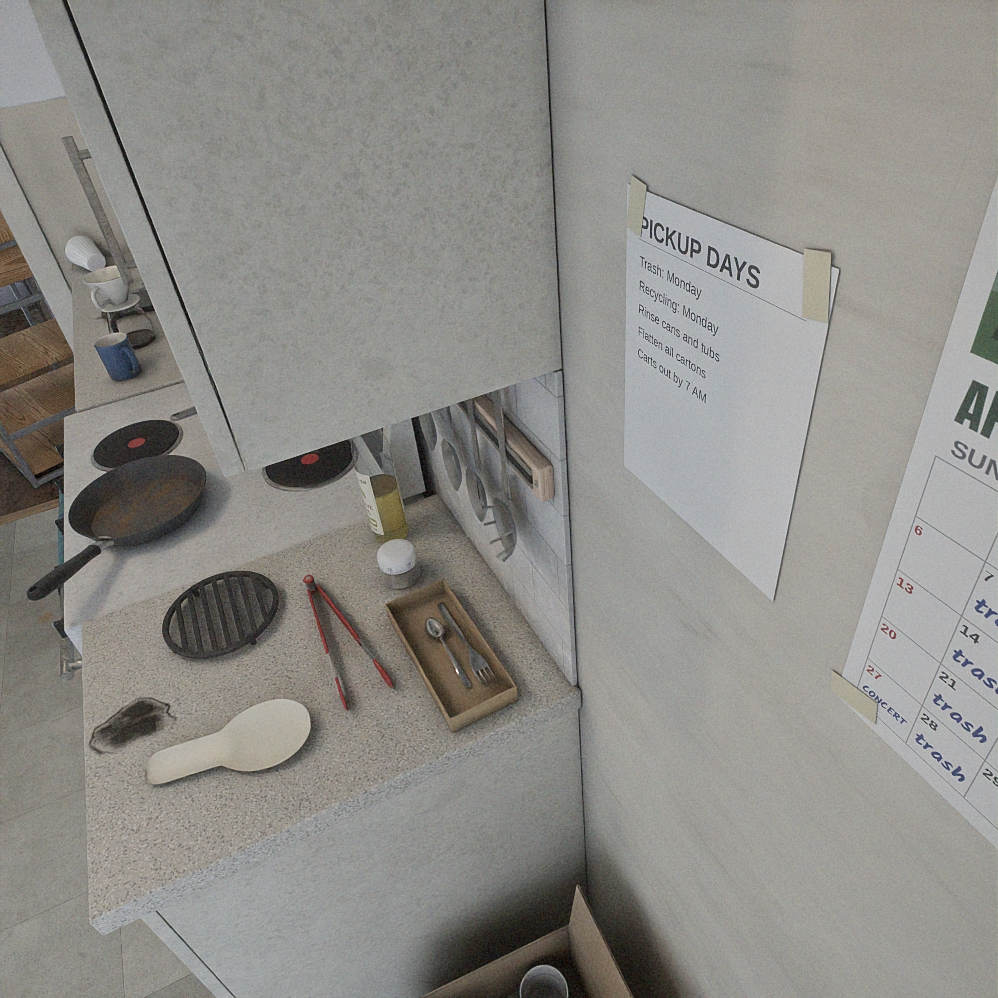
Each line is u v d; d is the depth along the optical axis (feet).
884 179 1.083
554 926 4.709
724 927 2.705
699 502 1.850
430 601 3.784
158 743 3.291
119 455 5.181
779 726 1.874
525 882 4.182
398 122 1.714
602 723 3.194
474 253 1.972
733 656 1.965
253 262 1.745
